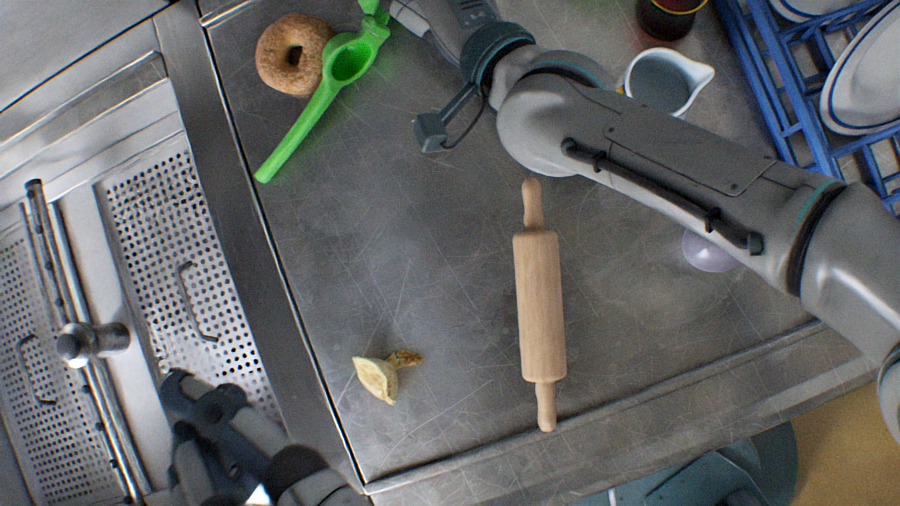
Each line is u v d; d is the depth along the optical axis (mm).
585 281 666
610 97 464
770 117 624
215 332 906
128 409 932
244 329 899
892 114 586
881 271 305
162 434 923
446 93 688
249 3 713
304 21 685
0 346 1002
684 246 616
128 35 751
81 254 946
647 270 657
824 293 329
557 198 671
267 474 207
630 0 660
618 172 426
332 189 706
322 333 707
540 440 672
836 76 501
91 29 712
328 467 215
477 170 683
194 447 228
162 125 910
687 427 650
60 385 950
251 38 722
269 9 719
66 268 936
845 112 558
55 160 881
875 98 570
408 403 693
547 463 671
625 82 563
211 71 732
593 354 665
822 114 549
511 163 678
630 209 660
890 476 1411
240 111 723
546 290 632
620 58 661
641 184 412
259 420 221
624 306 660
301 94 703
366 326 700
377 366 645
